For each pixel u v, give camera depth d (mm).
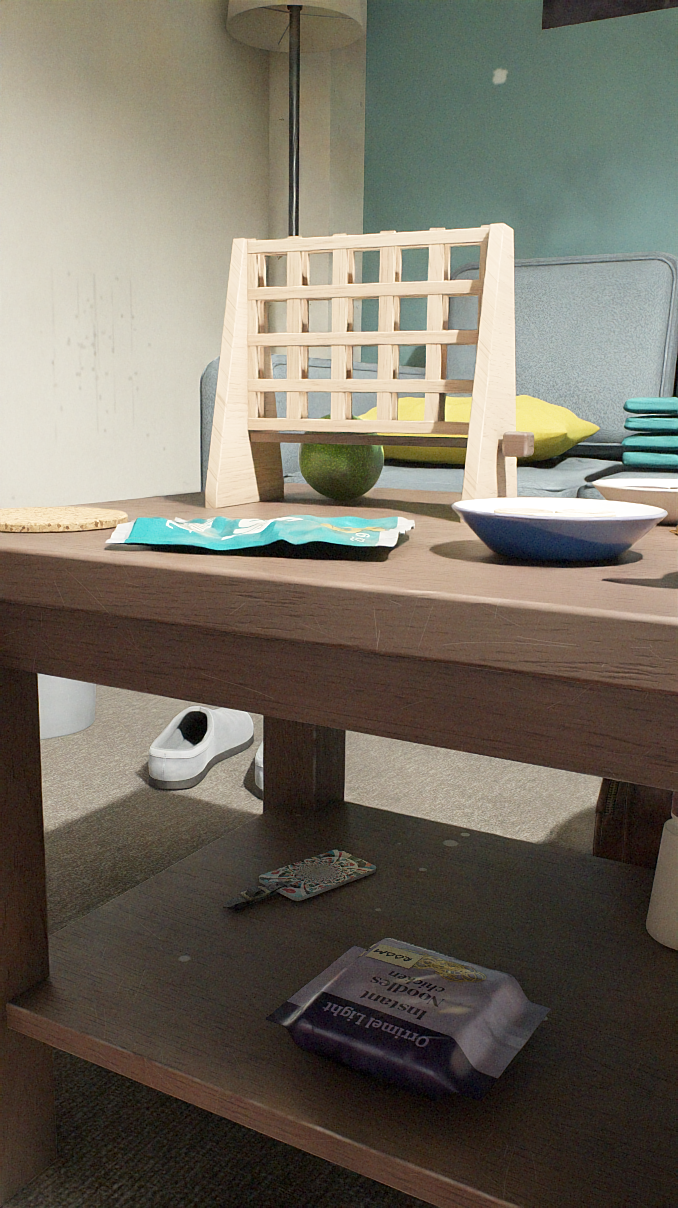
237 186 2313
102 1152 736
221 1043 628
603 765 446
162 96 2072
